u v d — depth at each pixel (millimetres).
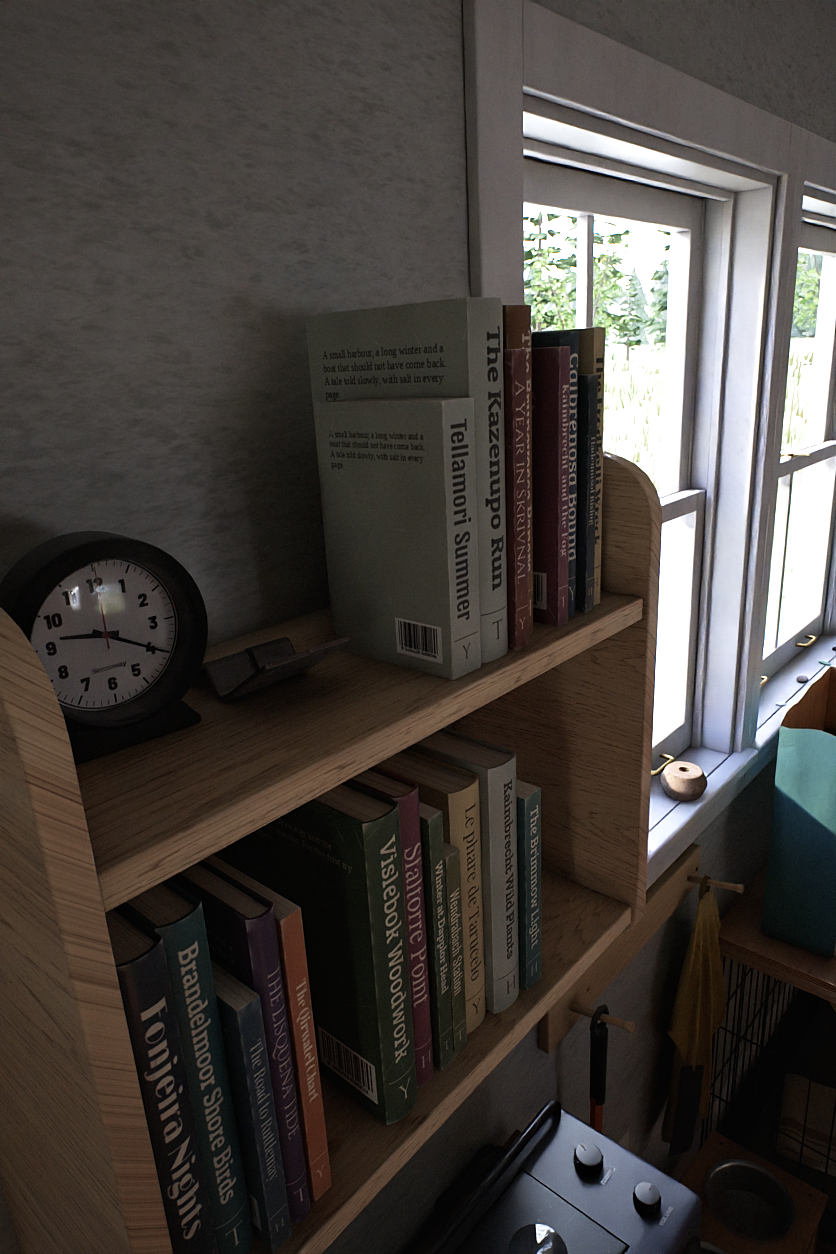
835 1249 1641
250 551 628
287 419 633
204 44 531
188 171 538
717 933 1500
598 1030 1129
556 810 798
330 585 626
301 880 549
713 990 1521
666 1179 892
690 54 988
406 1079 559
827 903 1475
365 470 524
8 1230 574
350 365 551
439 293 735
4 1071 460
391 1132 555
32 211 472
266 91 570
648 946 1391
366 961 523
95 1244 426
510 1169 912
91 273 503
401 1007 540
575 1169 908
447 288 741
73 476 516
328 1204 510
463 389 494
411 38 659
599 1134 947
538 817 635
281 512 644
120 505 543
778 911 1541
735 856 1664
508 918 630
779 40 1163
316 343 567
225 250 568
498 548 533
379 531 530
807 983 1482
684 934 1516
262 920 432
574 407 585
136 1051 388
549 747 782
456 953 588
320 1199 513
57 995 352
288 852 551
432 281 725
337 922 534
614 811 751
